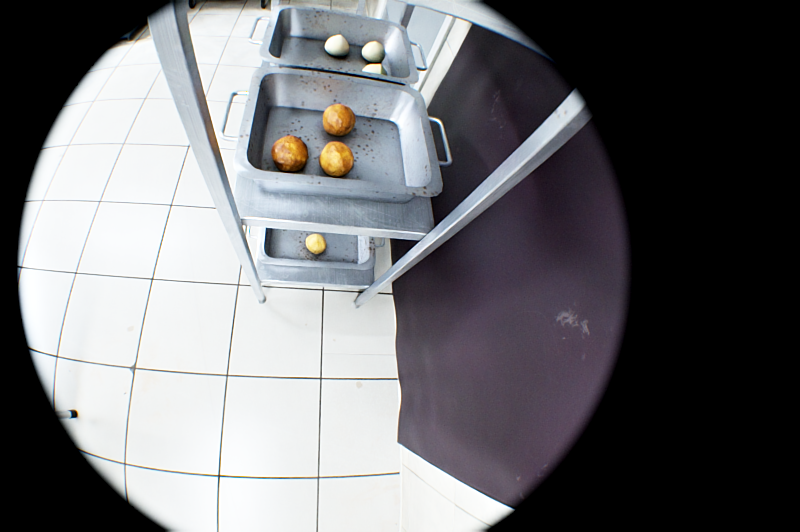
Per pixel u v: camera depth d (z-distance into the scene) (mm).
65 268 851
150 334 829
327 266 713
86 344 783
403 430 793
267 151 468
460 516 483
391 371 901
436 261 701
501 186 291
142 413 747
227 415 785
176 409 768
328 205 449
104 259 885
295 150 414
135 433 723
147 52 1285
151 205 980
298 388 842
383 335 939
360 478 773
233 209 364
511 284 442
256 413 799
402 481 779
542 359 364
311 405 830
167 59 164
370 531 718
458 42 623
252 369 842
